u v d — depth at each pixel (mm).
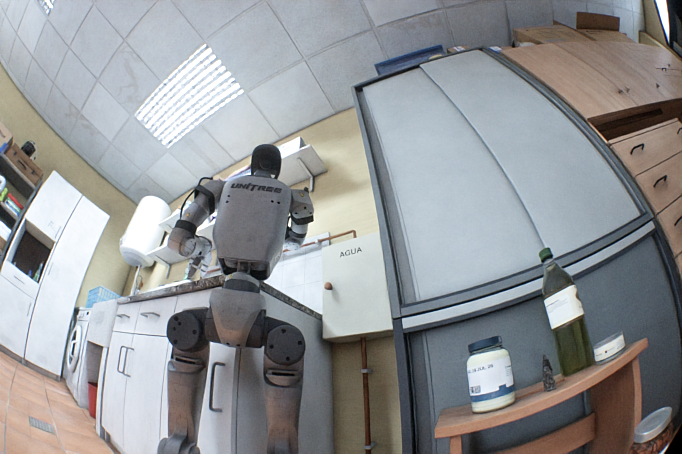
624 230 354
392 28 1497
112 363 825
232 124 2188
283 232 645
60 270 1473
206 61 1665
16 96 992
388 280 681
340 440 778
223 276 717
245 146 2410
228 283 549
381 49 1652
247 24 1443
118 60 1411
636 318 238
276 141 2390
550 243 496
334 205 1530
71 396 895
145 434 511
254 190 685
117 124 1960
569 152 568
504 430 335
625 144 414
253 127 2235
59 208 1577
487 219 650
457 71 1083
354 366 955
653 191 292
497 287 522
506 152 706
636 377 101
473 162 775
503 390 262
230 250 573
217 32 1462
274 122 2206
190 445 321
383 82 1364
